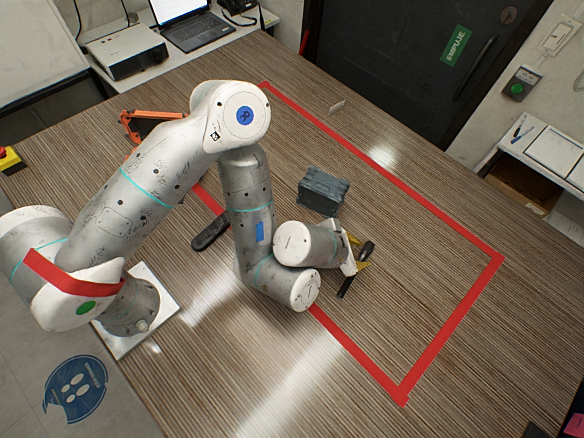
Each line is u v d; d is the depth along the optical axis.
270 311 0.875
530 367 0.845
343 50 1.733
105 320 0.701
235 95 0.464
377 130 1.258
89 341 1.544
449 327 0.885
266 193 0.637
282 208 1.046
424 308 0.908
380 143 1.223
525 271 0.988
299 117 1.265
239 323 0.854
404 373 0.818
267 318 0.865
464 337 0.874
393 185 1.125
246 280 0.740
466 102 1.430
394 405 0.779
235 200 0.624
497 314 0.913
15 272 0.456
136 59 1.393
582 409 0.933
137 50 1.383
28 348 1.509
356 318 0.881
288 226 0.656
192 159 0.480
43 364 1.480
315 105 1.307
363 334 0.861
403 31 1.433
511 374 0.833
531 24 1.018
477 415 0.779
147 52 1.408
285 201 1.060
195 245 0.936
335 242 0.718
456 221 1.066
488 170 1.345
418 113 1.644
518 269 0.990
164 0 1.530
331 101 1.326
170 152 0.465
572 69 1.023
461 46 1.299
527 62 1.099
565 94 1.078
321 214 1.044
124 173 0.465
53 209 0.540
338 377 0.803
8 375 1.446
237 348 0.822
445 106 1.514
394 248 0.999
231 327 0.847
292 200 1.064
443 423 0.766
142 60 1.416
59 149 1.107
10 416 1.369
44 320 0.439
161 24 1.580
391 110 1.755
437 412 0.778
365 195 1.094
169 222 0.992
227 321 0.854
